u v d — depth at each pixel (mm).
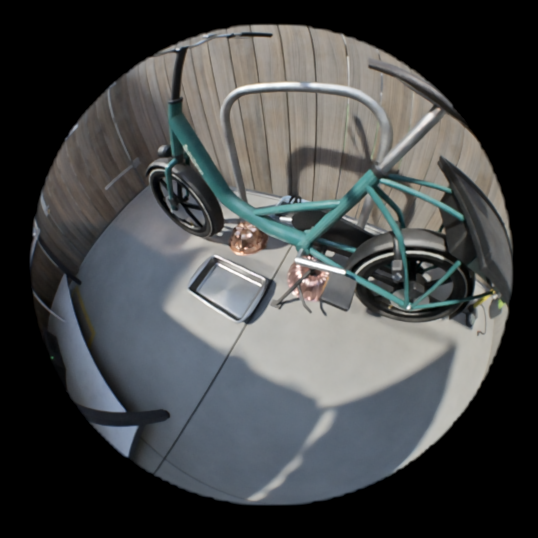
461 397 306
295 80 496
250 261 965
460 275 310
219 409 573
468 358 448
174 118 369
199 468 360
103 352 693
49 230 593
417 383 509
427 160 492
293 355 690
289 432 501
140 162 1408
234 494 237
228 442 478
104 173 1061
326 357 669
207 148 1079
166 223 1237
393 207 379
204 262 924
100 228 1268
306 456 418
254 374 658
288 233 614
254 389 622
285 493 256
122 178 1299
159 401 574
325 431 484
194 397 601
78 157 643
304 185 1021
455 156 356
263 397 600
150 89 638
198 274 891
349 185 866
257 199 1254
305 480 320
